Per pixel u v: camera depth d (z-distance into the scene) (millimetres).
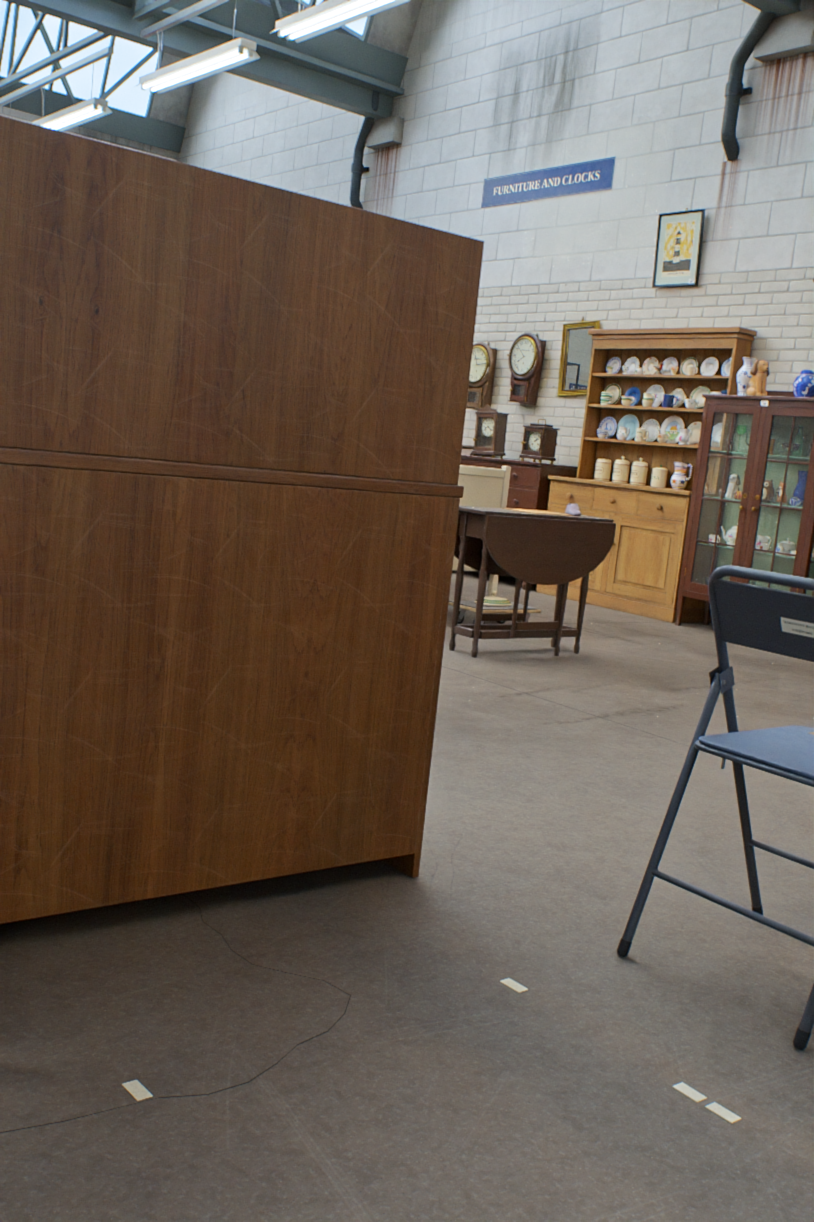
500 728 4268
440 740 3996
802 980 2345
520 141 9692
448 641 6128
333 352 2306
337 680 2451
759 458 7283
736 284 8041
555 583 5873
